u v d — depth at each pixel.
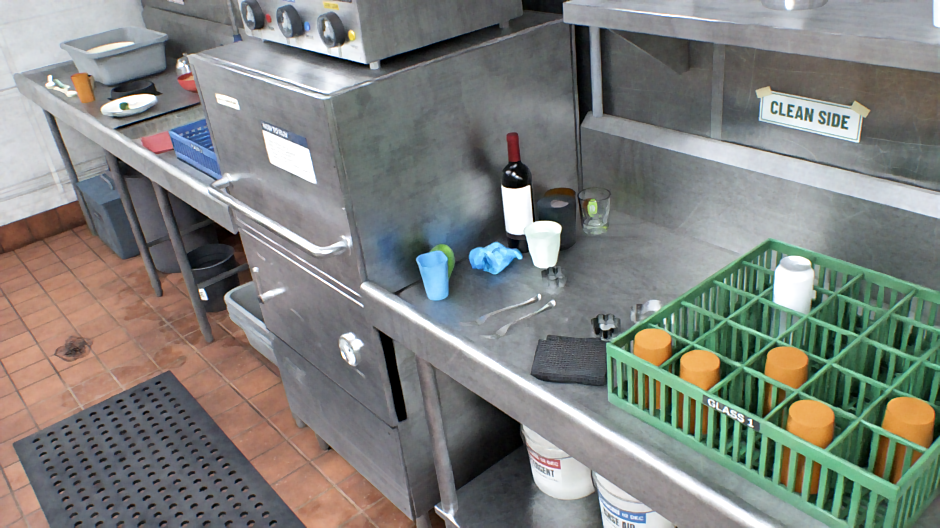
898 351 1.291
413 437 2.064
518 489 2.119
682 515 1.203
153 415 2.974
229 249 3.660
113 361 3.348
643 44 1.691
